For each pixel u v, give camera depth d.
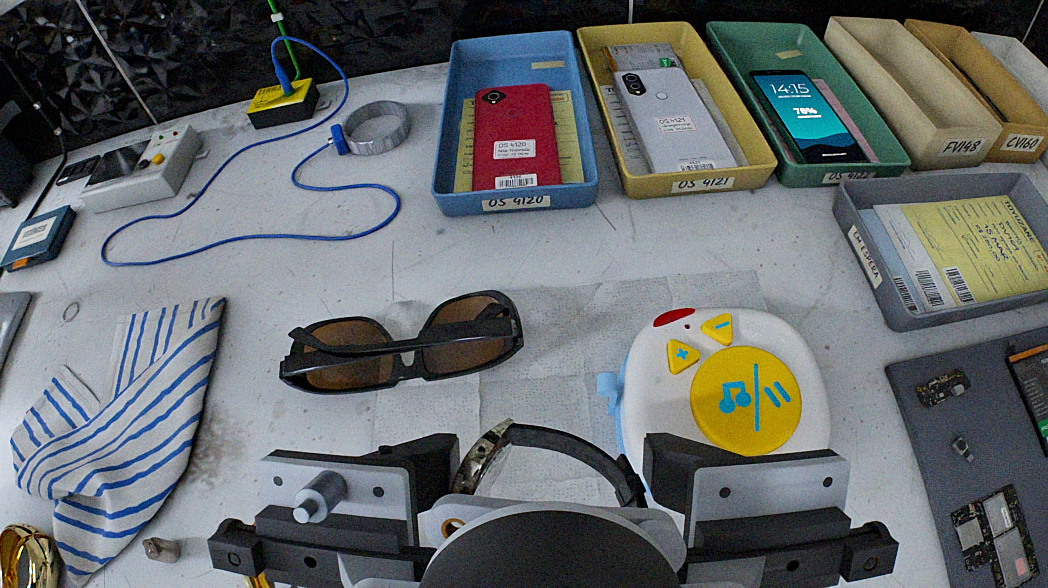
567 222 0.376
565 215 0.380
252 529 0.117
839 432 0.262
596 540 0.079
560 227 0.374
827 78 0.443
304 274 0.376
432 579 0.080
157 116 0.546
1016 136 0.337
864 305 0.307
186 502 0.279
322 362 0.287
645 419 0.245
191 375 0.319
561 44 0.496
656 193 0.372
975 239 0.318
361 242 0.388
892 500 0.233
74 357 0.356
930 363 0.268
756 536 0.104
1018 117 0.373
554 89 0.468
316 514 0.108
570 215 0.380
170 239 0.421
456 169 0.416
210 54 0.487
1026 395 0.236
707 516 0.113
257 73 0.517
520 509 0.091
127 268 0.408
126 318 0.369
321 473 0.118
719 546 0.105
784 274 0.329
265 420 0.309
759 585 0.100
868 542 0.098
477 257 0.366
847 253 0.332
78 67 0.465
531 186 0.383
